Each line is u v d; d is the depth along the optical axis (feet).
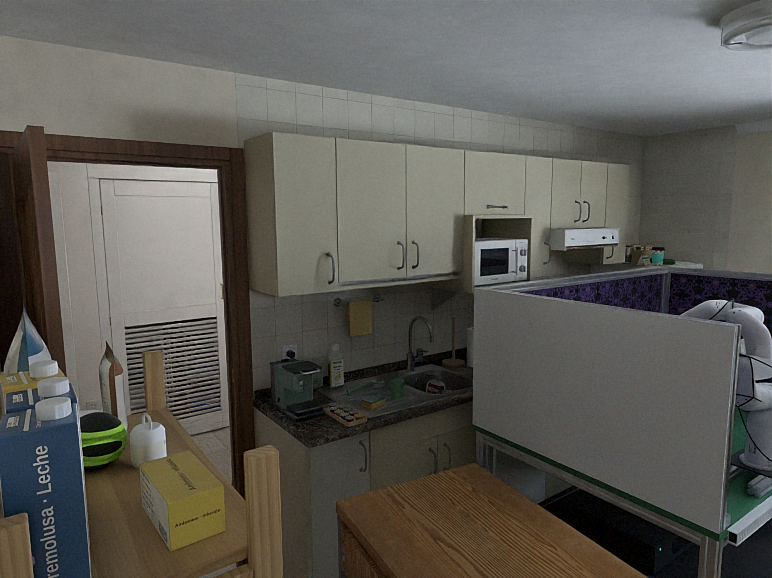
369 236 8.283
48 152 6.622
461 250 9.476
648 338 5.844
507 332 7.534
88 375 12.659
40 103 6.535
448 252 9.297
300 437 7.127
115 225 12.665
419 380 9.910
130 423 3.341
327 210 7.798
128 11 5.540
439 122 10.265
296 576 7.632
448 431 8.606
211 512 2.139
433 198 8.966
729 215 13.031
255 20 5.799
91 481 2.610
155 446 2.742
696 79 8.480
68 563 1.787
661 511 5.912
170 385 13.847
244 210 8.128
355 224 8.108
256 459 1.988
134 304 13.120
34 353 2.573
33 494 1.710
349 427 7.376
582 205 11.441
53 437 1.723
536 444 7.271
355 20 5.813
